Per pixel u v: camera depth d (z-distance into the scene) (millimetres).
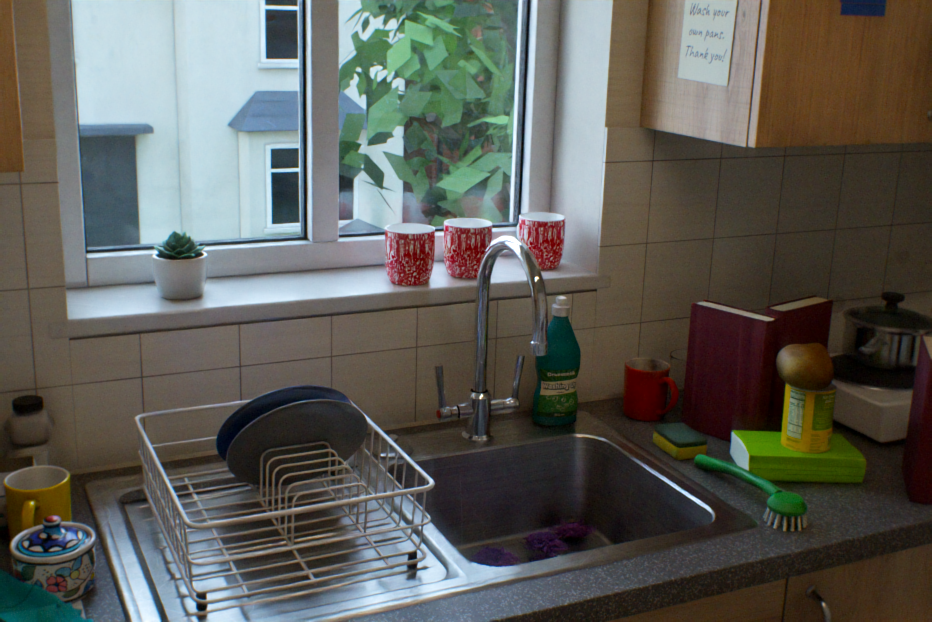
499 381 1944
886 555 1632
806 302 1909
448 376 1897
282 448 1534
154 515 1492
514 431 1872
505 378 1948
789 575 1494
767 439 1769
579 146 1996
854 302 2267
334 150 1894
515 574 1398
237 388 1737
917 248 2305
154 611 1290
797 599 1573
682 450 1774
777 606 1559
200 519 1482
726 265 2098
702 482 1698
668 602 1410
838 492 1678
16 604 1290
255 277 1874
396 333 1833
